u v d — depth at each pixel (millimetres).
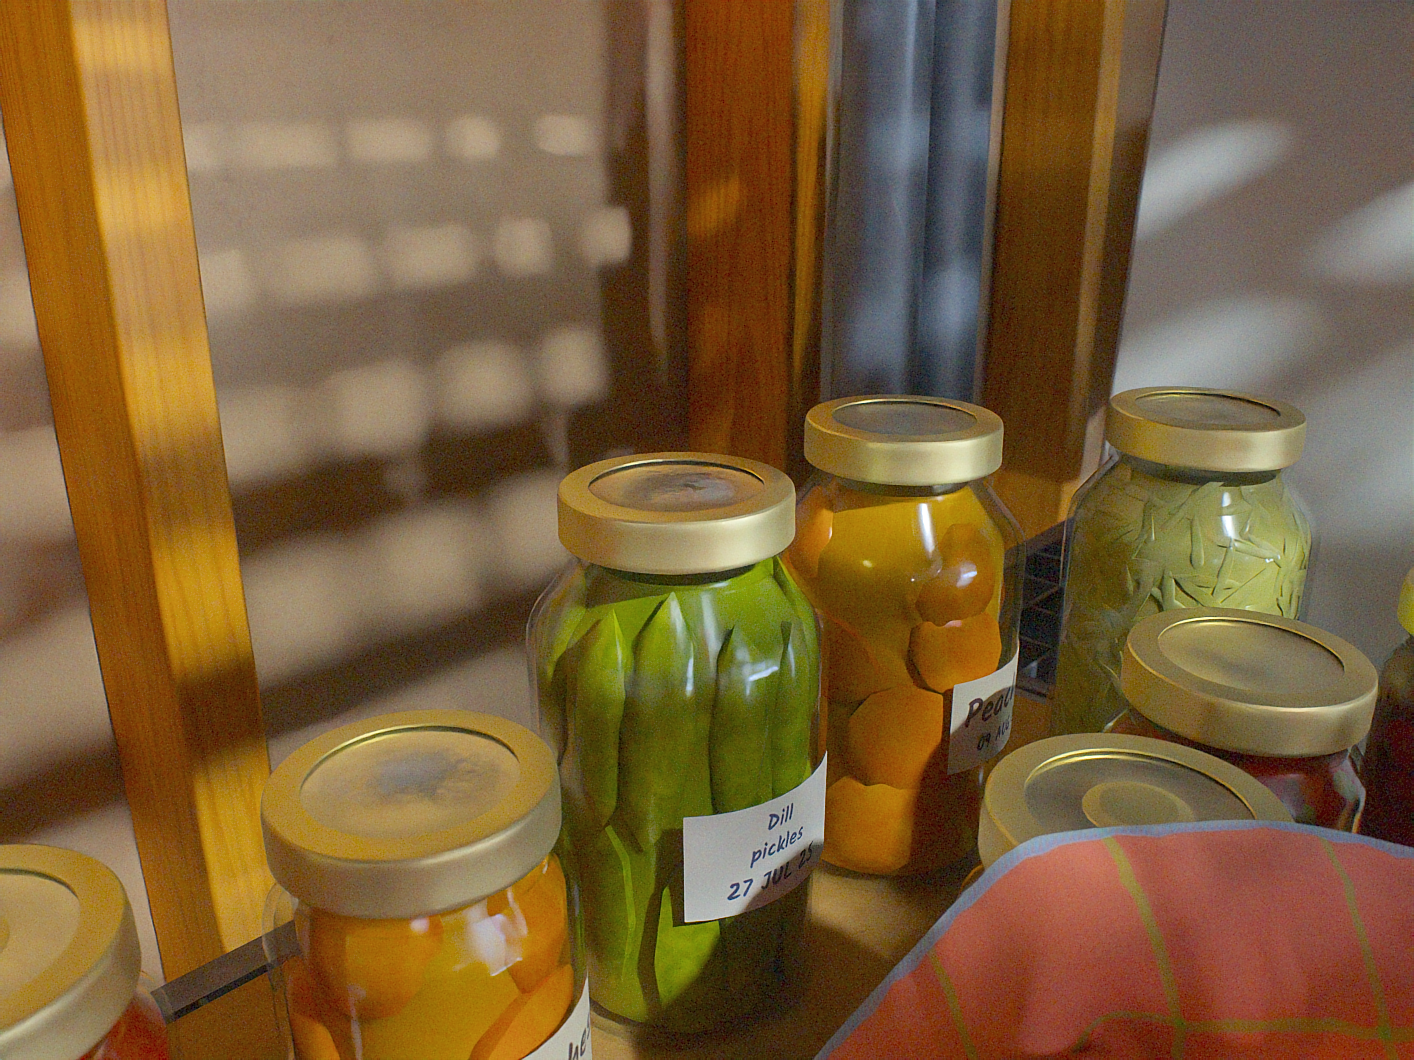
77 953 227
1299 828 264
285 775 289
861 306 567
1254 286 525
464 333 681
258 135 566
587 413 766
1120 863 250
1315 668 344
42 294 497
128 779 582
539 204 699
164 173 452
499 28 650
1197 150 532
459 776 292
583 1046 307
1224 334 537
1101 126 1000
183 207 460
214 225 560
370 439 652
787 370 764
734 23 720
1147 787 283
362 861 257
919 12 524
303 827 268
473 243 671
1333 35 487
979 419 427
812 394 787
